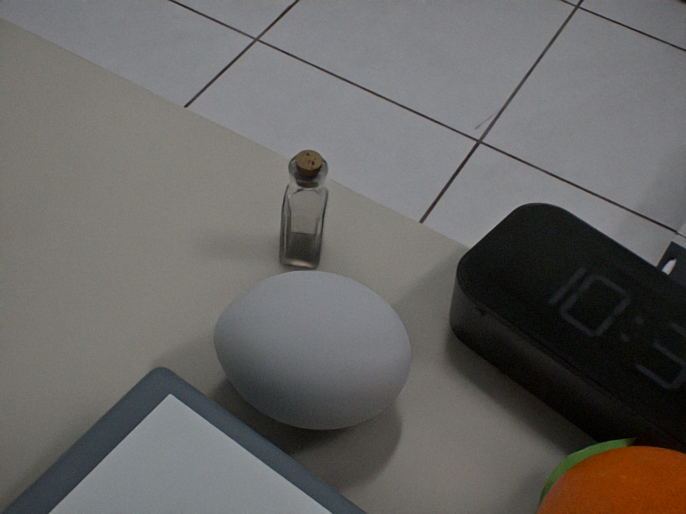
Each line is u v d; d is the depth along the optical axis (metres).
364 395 0.359
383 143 1.591
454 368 0.420
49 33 1.692
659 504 0.304
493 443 0.399
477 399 0.412
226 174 0.480
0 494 0.369
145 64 1.663
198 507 0.324
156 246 0.448
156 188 0.470
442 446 0.396
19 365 0.404
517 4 1.851
